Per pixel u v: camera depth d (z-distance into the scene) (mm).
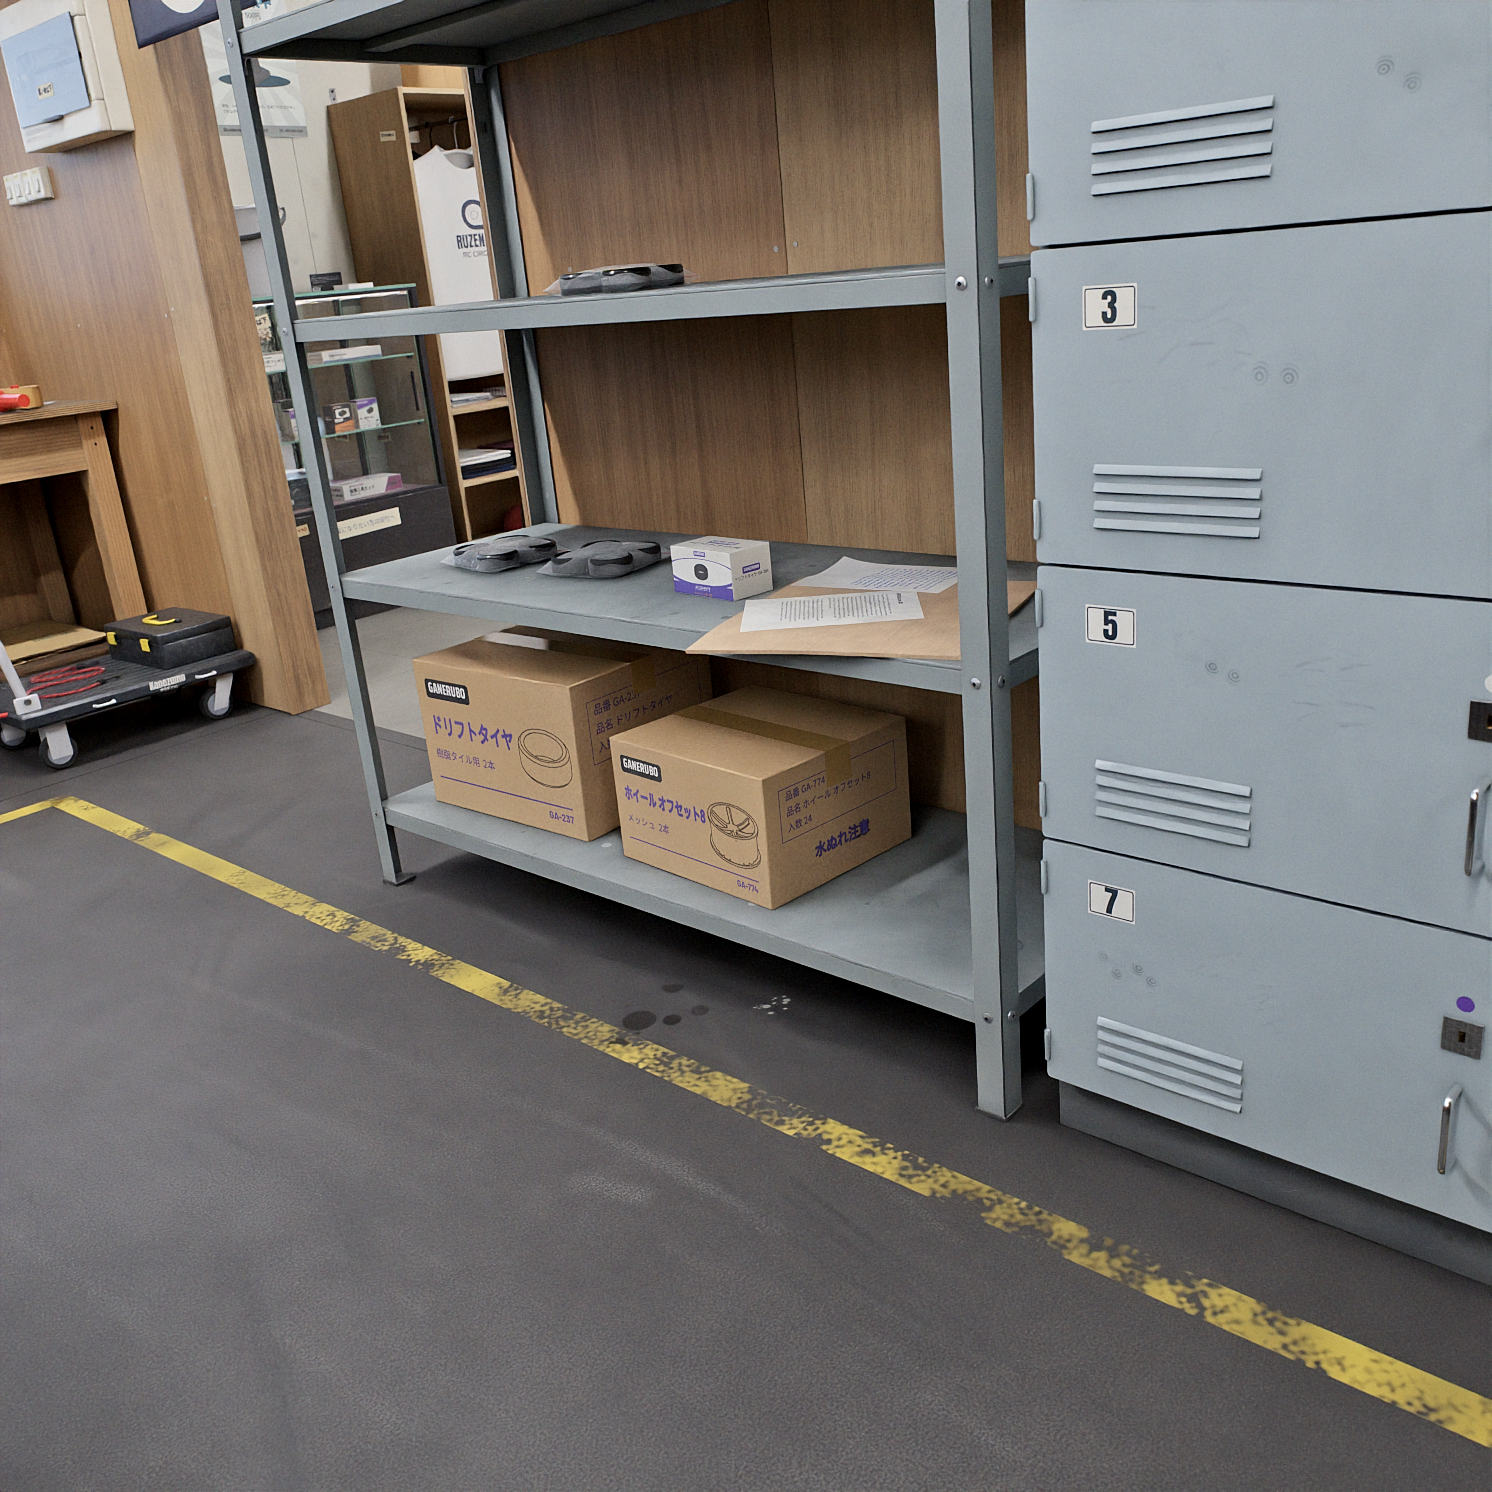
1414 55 965
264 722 3261
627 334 2180
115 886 2396
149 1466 1179
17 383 3782
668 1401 1196
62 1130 1684
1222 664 1198
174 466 3321
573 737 1976
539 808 2080
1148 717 1261
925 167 1744
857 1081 1631
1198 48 1059
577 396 2300
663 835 1886
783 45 1829
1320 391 1075
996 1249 1339
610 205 2122
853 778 1827
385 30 1956
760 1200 1440
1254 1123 1317
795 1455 1130
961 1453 1117
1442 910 1134
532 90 2158
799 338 1957
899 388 1870
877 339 1870
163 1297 1381
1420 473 1044
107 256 3229
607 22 1990
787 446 2031
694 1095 1633
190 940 2162
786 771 1733
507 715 2060
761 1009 1807
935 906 1733
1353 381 1056
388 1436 1187
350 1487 1139
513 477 5089
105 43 2904
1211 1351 1194
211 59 4045
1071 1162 1453
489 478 4549
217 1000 1966
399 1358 1272
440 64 2127
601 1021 1815
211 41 4037
